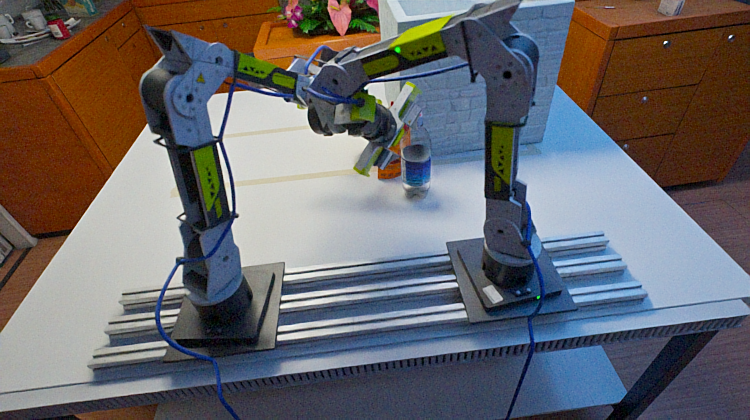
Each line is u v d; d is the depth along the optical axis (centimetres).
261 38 161.7
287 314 72.6
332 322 68.5
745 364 139.3
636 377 138.7
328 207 95.9
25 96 164.6
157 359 66.6
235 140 123.0
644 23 143.4
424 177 90.8
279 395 120.5
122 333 72.0
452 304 69.4
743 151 229.1
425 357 66.5
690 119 175.5
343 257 83.5
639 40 147.7
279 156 114.4
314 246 86.5
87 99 184.1
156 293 76.1
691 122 176.7
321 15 159.0
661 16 150.6
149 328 71.3
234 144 121.3
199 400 121.2
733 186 207.7
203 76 49.8
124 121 211.5
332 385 121.6
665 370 91.2
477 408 113.5
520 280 69.6
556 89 132.5
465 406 114.2
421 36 47.9
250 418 116.1
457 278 72.8
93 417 142.3
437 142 105.5
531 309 66.8
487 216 62.4
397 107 69.9
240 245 88.4
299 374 66.7
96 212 101.2
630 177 95.9
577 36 164.4
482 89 96.7
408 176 90.7
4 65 164.7
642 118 171.7
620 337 68.8
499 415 111.7
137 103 227.0
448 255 78.5
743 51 156.4
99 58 197.5
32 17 200.1
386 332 68.2
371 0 162.3
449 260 77.0
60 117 172.3
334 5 154.2
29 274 197.8
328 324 68.2
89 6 212.8
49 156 183.6
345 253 84.3
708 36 150.2
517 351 68.3
